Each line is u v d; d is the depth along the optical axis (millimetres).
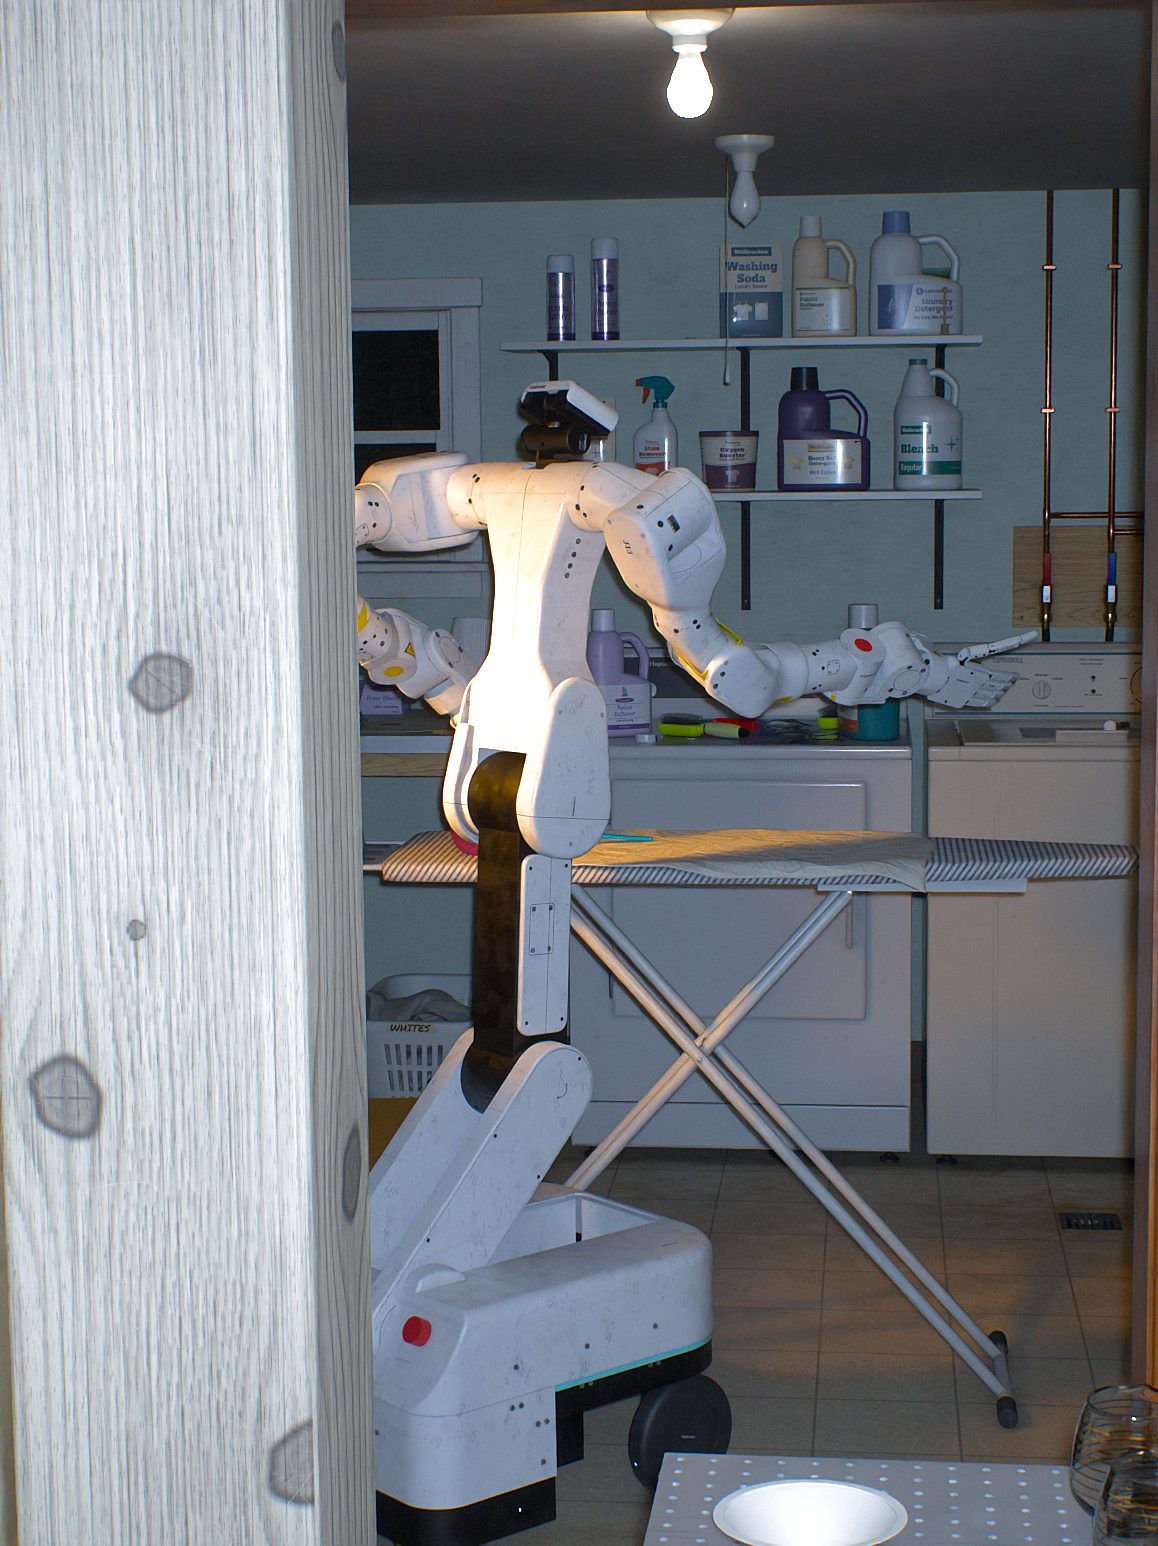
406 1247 3820
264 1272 1344
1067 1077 5718
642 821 5732
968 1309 4839
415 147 5208
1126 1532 1735
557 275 6212
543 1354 3762
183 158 1279
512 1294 3752
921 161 5577
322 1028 1363
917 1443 4197
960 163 5627
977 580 6401
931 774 5672
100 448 1301
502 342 6173
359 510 3973
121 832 1324
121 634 1311
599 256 6238
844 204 6328
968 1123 5754
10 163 1289
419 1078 6316
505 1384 3721
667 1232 4038
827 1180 5691
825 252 6185
